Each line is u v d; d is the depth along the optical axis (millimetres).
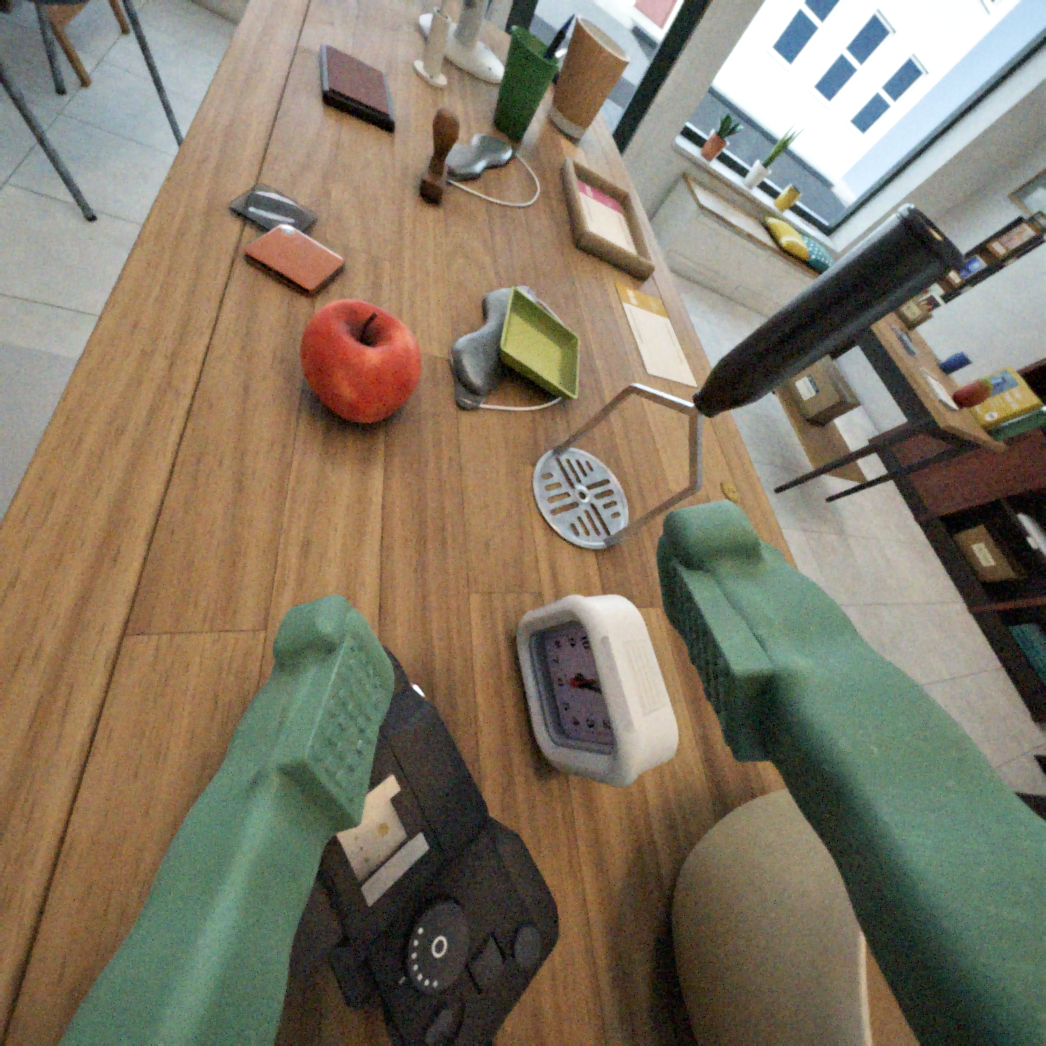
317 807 66
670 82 2350
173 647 174
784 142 2750
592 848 211
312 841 63
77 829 141
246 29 401
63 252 1143
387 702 98
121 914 138
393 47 530
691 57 2261
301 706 72
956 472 2846
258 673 182
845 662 52
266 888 54
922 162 3023
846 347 2497
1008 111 2656
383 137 424
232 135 327
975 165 2944
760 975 137
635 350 459
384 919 101
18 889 131
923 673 2142
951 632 2486
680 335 527
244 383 239
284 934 54
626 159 2685
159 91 1304
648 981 196
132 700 161
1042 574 2654
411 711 127
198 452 212
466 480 279
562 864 202
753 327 3325
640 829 226
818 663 53
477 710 216
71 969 129
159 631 174
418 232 378
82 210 1190
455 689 216
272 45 409
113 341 218
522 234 462
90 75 1463
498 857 133
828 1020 116
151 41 1681
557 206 536
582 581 284
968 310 3099
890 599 2336
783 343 172
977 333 3044
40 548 169
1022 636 2531
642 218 657
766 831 170
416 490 258
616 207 605
